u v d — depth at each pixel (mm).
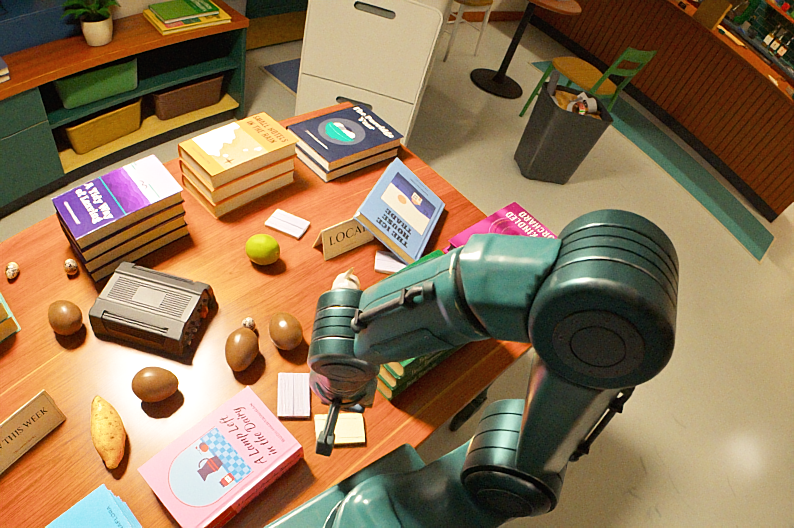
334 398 516
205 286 765
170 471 630
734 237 3315
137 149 1703
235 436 689
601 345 277
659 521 1955
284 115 2134
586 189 2781
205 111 1830
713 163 3784
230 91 1901
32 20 1032
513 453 451
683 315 2603
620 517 1890
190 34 1413
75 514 521
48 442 608
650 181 3167
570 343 285
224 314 813
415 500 477
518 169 2608
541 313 273
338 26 1486
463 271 290
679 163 3521
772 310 3086
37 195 1442
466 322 309
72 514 519
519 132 2802
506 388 1933
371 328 350
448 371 944
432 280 311
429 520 474
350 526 445
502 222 1005
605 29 3510
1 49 1020
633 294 245
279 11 2178
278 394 786
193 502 628
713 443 2272
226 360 752
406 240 977
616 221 275
